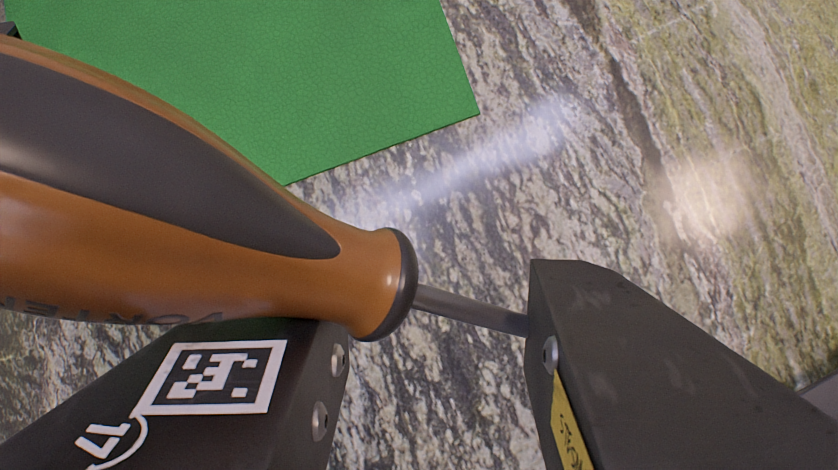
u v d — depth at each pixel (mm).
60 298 64
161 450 64
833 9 331
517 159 354
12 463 61
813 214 323
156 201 65
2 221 57
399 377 352
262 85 381
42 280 61
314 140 371
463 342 348
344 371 116
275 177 373
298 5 382
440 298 103
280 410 71
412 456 347
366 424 353
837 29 330
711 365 79
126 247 64
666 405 71
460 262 353
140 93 73
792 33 334
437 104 361
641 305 96
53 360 392
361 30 373
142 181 64
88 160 60
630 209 340
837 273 317
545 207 348
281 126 376
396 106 365
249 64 384
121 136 63
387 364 354
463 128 361
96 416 69
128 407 71
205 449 64
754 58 336
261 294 79
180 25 396
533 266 110
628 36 350
